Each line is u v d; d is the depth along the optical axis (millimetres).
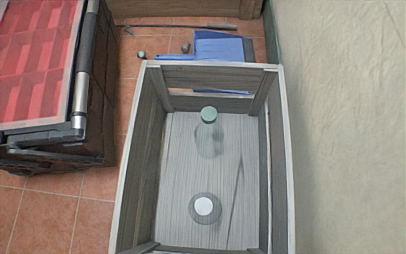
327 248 301
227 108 644
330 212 307
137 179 452
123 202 378
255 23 826
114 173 629
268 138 539
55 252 547
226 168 613
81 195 607
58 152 486
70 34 572
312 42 397
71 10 631
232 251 509
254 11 803
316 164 370
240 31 811
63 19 579
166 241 546
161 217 570
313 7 386
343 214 272
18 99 456
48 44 574
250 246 534
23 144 414
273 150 471
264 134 566
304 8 431
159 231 556
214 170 612
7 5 585
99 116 564
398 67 191
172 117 677
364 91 245
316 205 355
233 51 772
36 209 593
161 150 639
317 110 377
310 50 408
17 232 569
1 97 475
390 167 198
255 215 562
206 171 612
